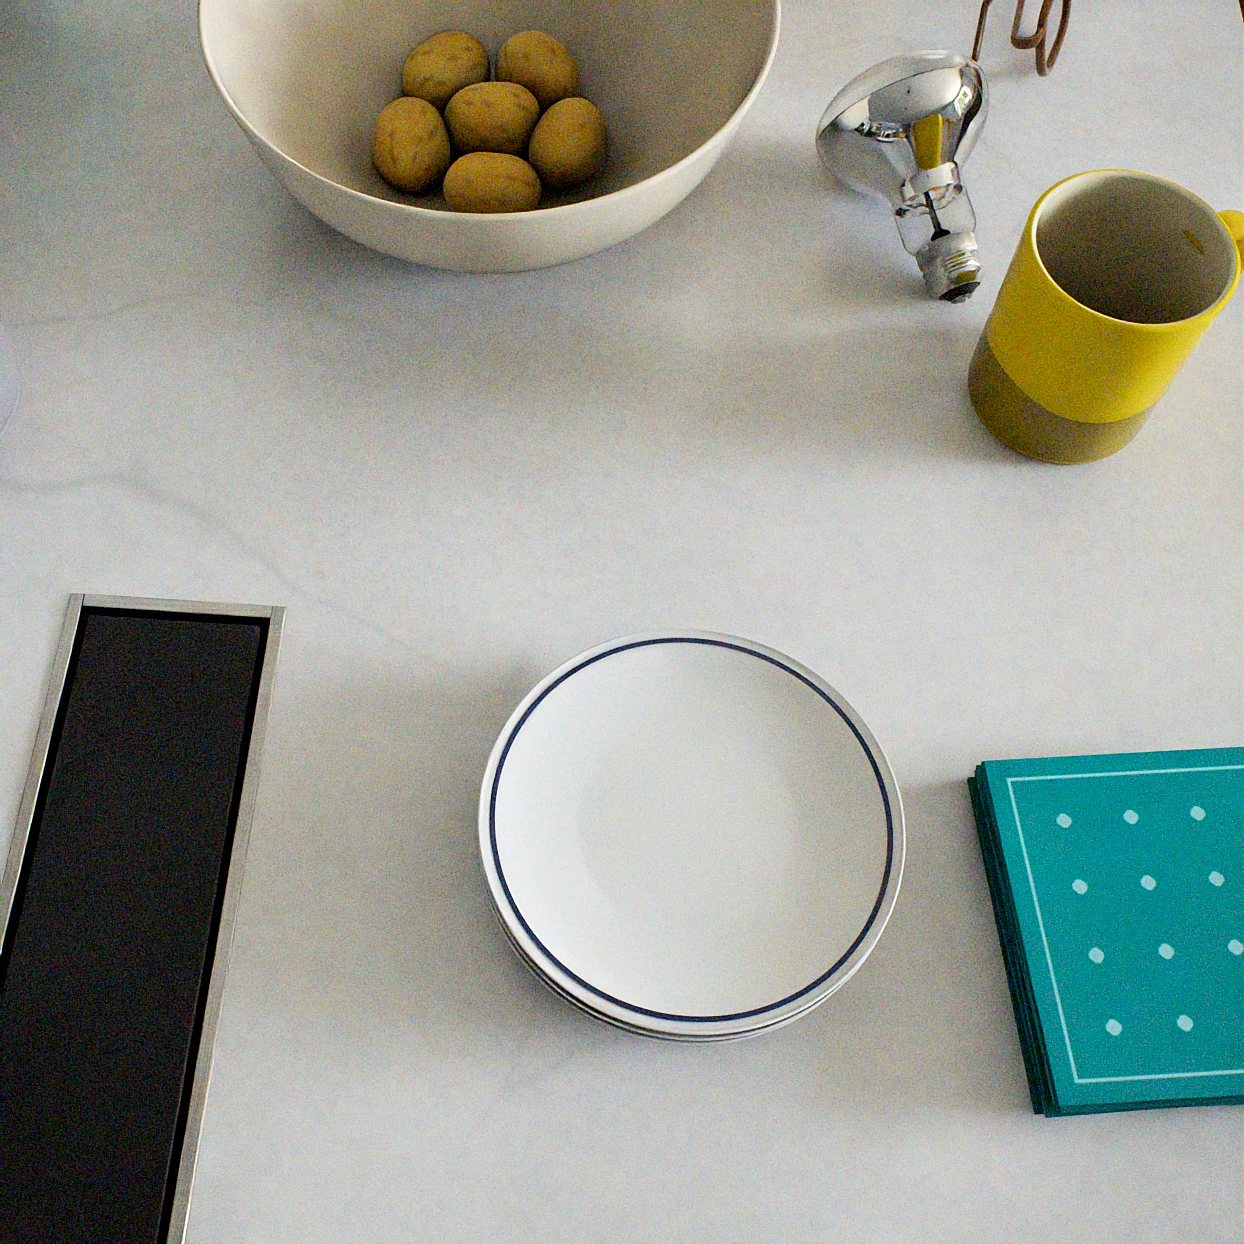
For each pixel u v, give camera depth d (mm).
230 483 634
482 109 679
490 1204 504
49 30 757
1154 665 597
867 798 544
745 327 673
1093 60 750
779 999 509
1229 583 614
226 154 719
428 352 666
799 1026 532
